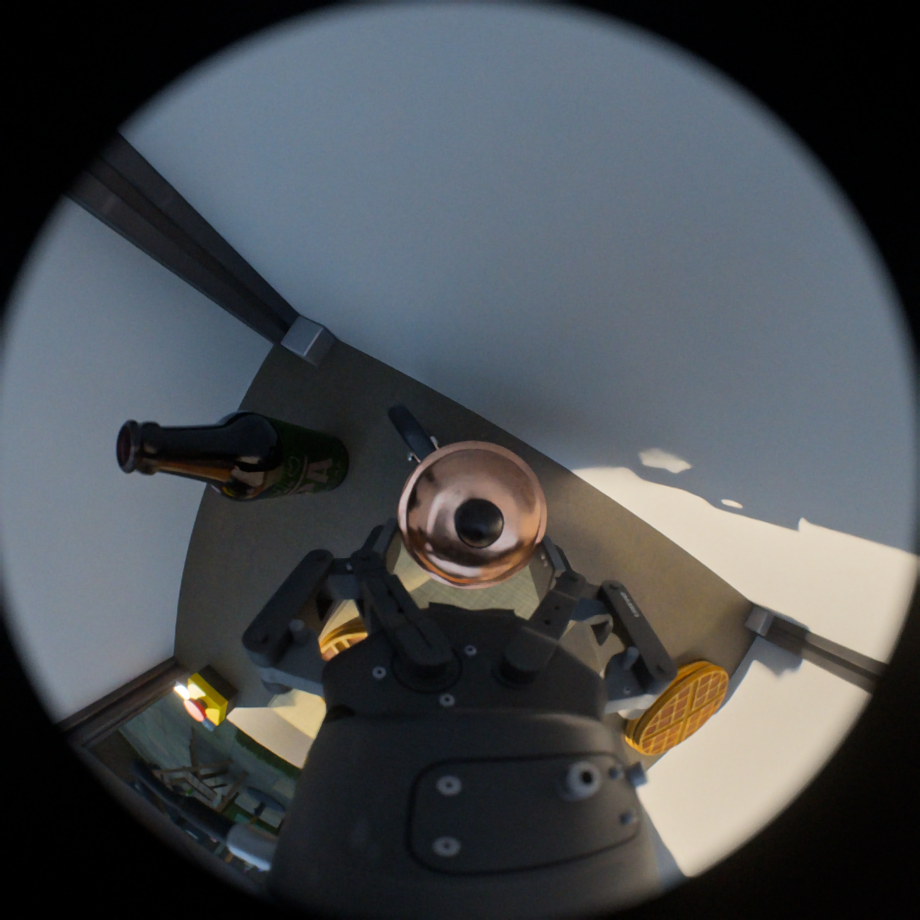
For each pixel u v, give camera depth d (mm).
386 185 56
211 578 289
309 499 289
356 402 291
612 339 77
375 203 66
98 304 72
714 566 248
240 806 1091
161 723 1148
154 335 140
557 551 146
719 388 60
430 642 69
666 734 227
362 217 75
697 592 273
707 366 57
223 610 287
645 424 110
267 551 288
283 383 294
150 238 71
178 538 266
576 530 281
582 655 275
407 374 287
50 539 69
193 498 276
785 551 94
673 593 275
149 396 163
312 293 179
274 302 218
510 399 190
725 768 131
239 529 290
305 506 288
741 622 267
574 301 72
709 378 60
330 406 291
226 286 157
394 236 81
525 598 277
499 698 61
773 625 225
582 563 280
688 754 218
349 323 213
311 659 69
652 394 88
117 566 163
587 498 282
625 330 69
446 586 280
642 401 96
